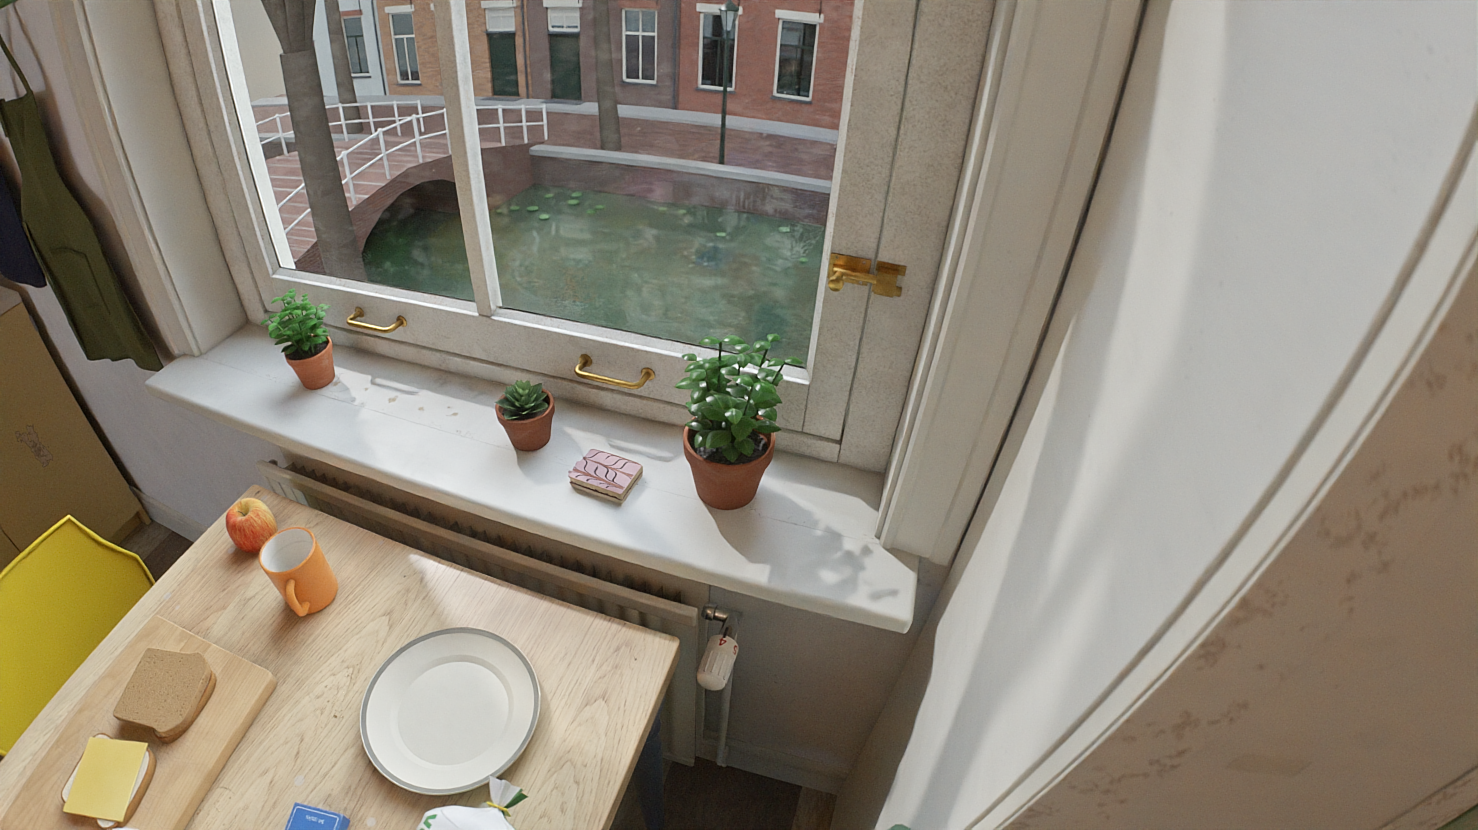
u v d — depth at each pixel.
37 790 0.495
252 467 1.271
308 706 0.681
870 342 0.804
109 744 0.554
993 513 0.649
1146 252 0.364
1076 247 0.544
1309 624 0.203
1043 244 0.535
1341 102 0.175
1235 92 0.260
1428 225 0.133
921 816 0.578
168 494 1.601
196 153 0.920
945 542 0.777
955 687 0.610
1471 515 0.156
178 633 0.702
